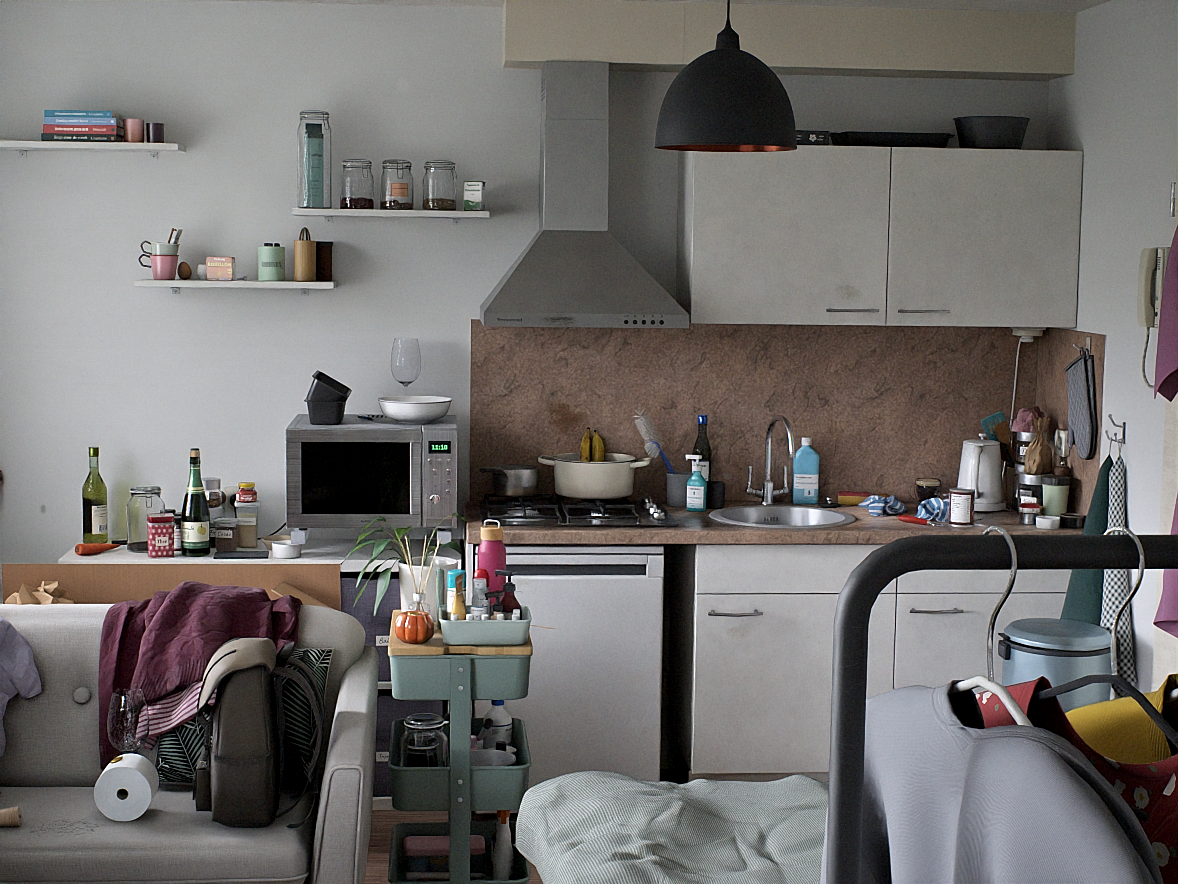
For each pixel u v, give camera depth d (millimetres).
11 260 5594
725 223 5419
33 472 5670
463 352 5741
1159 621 4428
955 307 5505
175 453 5701
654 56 5456
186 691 4300
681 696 5597
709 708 5341
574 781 3543
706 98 4190
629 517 5330
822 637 5346
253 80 5596
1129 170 5123
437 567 4454
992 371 5885
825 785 3612
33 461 5667
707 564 5293
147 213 5613
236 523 5473
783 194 5424
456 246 5703
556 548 5251
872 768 1457
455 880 4245
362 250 5680
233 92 5594
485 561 4539
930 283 5490
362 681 4390
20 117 5549
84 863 3865
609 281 5351
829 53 5499
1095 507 5186
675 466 5833
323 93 5617
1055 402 5721
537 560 5247
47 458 5669
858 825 1269
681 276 5644
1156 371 4552
